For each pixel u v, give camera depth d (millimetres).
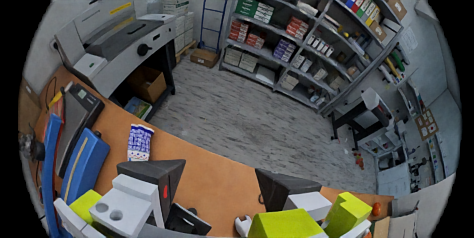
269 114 1645
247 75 1768
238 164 348
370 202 378
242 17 1098
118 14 412
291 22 1051
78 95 230
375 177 1679
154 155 296
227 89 1670
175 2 996
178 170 83
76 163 136
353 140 1950
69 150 151
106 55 382
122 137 284
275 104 1764
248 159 1284
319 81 1530
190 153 328
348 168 1575
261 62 1995
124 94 1091
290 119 1704
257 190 324
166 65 1051
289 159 1399
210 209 271
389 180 1260
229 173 330
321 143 1654
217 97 1565
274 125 1579
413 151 938
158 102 1173
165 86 1238
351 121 1599
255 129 1480
